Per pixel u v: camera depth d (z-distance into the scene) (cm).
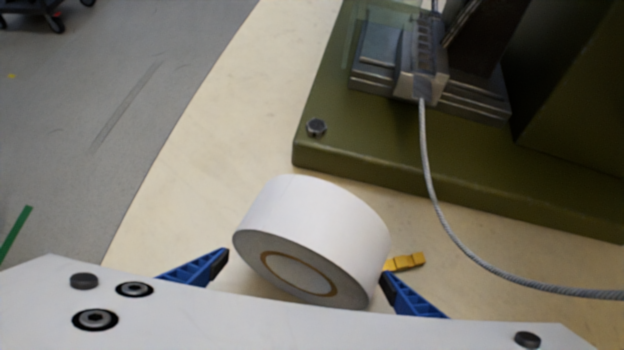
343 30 33.6
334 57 30.8
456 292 22.9
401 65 23.7
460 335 6.8
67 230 112.5
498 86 27.7
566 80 21.1
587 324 22.2
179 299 6.6
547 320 22.2
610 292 8.3
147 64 165.5
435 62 23.4
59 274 6.3
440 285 23.1
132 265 21.5
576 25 19.8
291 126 29.6
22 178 121.4
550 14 23.5
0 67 158.0
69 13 191.0
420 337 6.6
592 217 24.2
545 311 22.6
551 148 26.4
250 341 5.6
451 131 27.2
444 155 25.7
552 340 6.7
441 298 22.6
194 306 6.5
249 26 37.5
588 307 22.9
